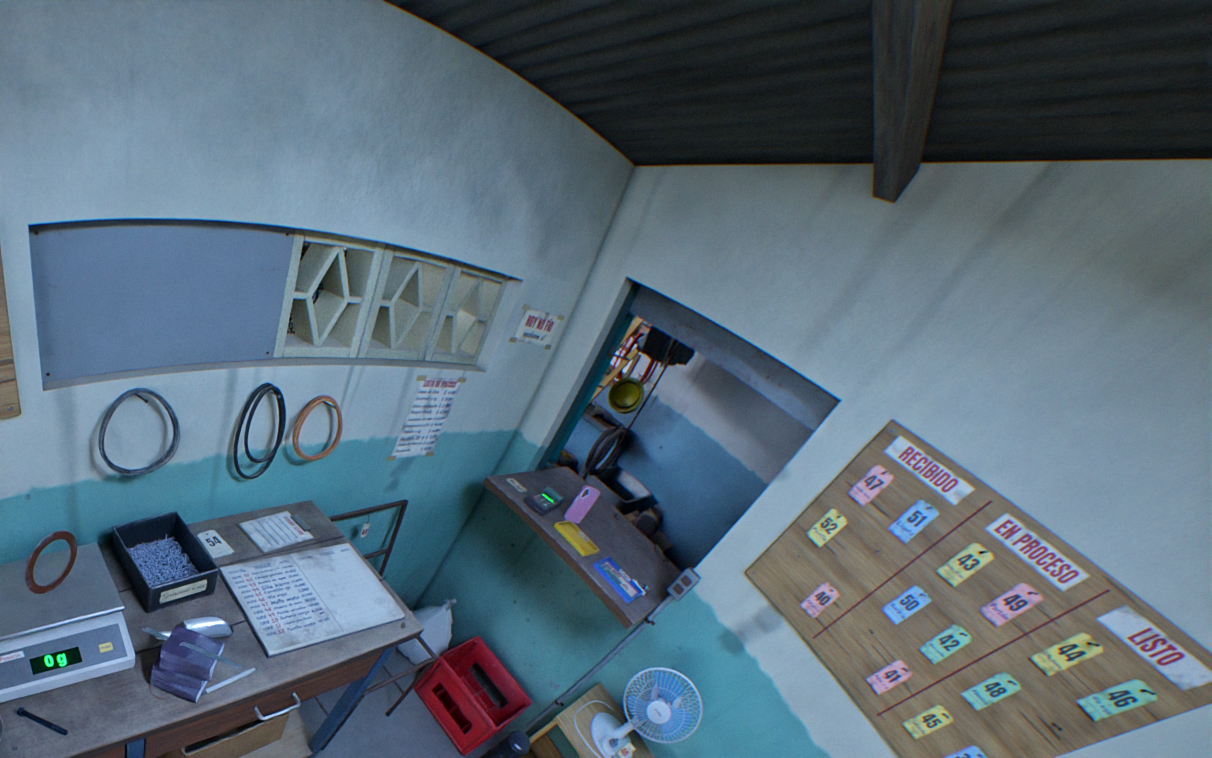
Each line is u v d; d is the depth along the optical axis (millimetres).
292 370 1006
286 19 392
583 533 1251
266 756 1693
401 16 387
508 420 1404
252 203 666
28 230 632
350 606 1107
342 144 591
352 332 1016
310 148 592
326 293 970
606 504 1436
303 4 372
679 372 2001
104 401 924
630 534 1325
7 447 926
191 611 1100
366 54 446
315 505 1369
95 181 573
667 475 2375
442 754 1859
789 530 652
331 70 470
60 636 948
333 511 1478
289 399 1072
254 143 571
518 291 955
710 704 982
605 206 740
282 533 1274
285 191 657
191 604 1113
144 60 425
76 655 947
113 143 528
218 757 1526
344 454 1287
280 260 807
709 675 976
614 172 652
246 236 748
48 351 828
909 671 407
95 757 1013
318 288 997
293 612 1088
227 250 764
